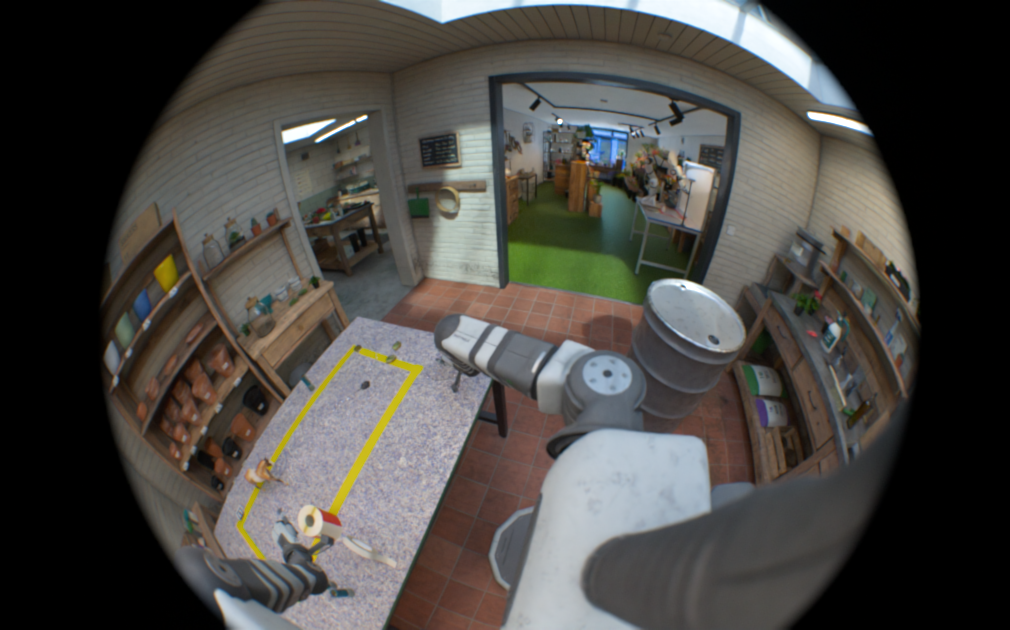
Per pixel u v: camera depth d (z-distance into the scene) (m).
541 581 0.125
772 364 1.607
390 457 0.701
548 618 0.095
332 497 0.566
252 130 0.638
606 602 0.072
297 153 3.505
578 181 4.731
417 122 1.819
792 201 1.046
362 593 0.346
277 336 1.045
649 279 3.015
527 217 4.891
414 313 2.576
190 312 0.625
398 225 2.457
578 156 4.514
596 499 0.164
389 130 1.822
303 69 0.656
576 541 0.142
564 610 0.098
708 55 0.577
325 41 0.468
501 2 0.577
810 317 0.994
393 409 0.841
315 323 1.330
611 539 0.134
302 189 4.081
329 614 0.245
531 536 0.175
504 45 1.161
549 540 0.153
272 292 1.264
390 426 0.788
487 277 2.824
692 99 1.013
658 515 0.142
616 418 0.236
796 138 0.644
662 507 0.147
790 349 0.961
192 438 0.461
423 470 0.677
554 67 1.232
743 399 1.428
